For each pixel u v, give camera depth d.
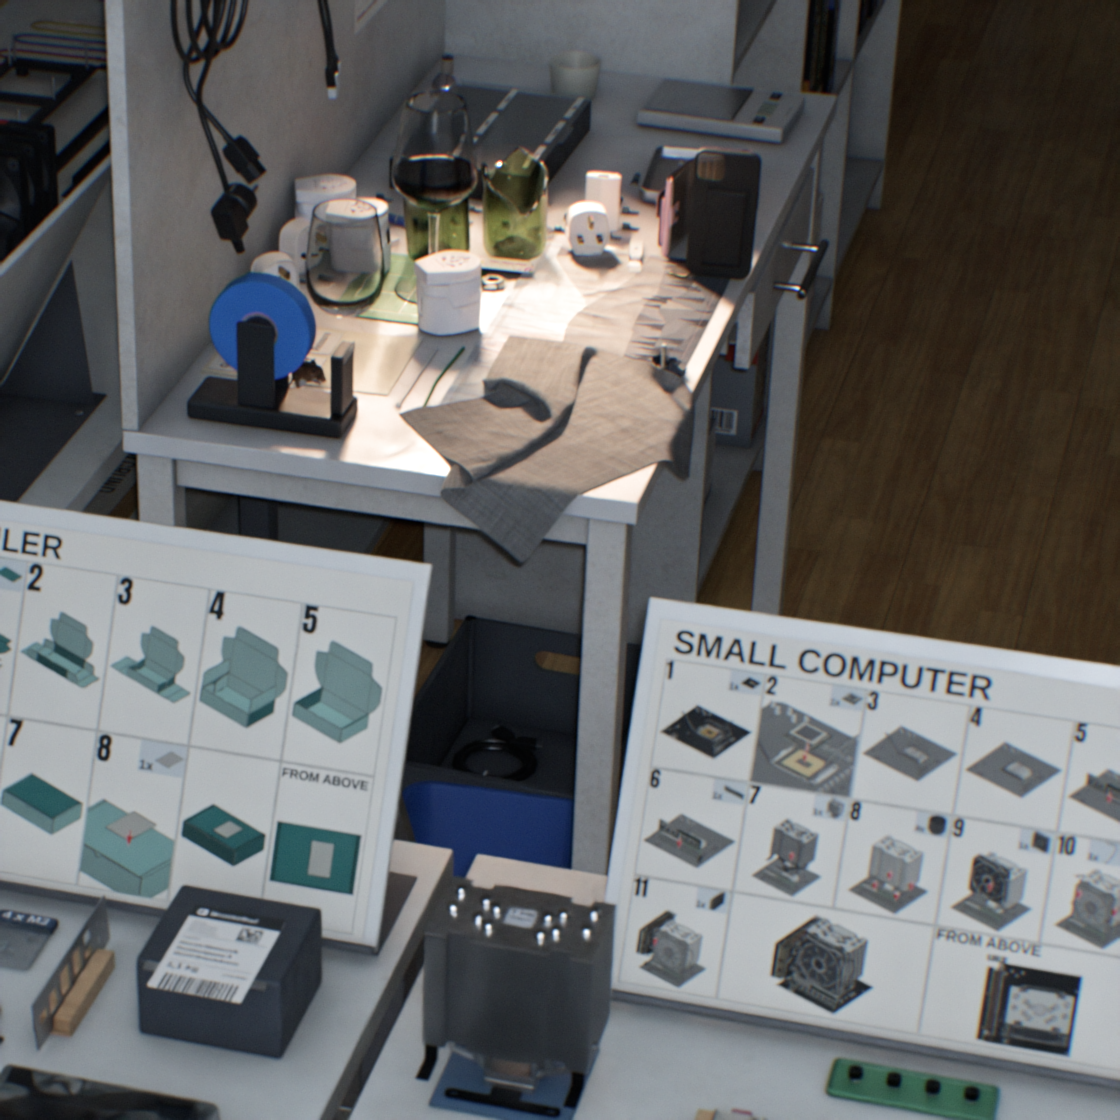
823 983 2.524
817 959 2.525
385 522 4.666
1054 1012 2.480
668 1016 2.559
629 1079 2.490
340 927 2.622
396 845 2.765
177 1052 2.517
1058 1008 2.480
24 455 3.386
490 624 4.464
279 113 3.621
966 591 4.891
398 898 2.694
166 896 2.658
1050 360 5.592
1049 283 5.871
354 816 2.613
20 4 4.597
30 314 3.429
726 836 2.537
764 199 3.866
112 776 2.664
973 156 6.397
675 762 2.544
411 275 3.664
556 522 3.255
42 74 4.357
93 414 3.474
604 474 3.247
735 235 3.630
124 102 3.132
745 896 2.536
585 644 3.308
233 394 3.353
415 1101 2.466
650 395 3.401
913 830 2.500
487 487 3.233
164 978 2.472
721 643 2.529
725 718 2.532
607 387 3.417
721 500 4.925
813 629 2.511
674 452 3.320
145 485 3.364
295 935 2.522
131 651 2.653
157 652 2.648
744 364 3.866
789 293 4.278
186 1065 2.503
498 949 2.386
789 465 4.410
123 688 2.657
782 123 4.021
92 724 2.666
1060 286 5.860
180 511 3.394
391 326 3.551
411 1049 2.521
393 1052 2.518
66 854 2.678
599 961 2.391
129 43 3.114
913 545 5.015
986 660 2.478
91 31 4.503
